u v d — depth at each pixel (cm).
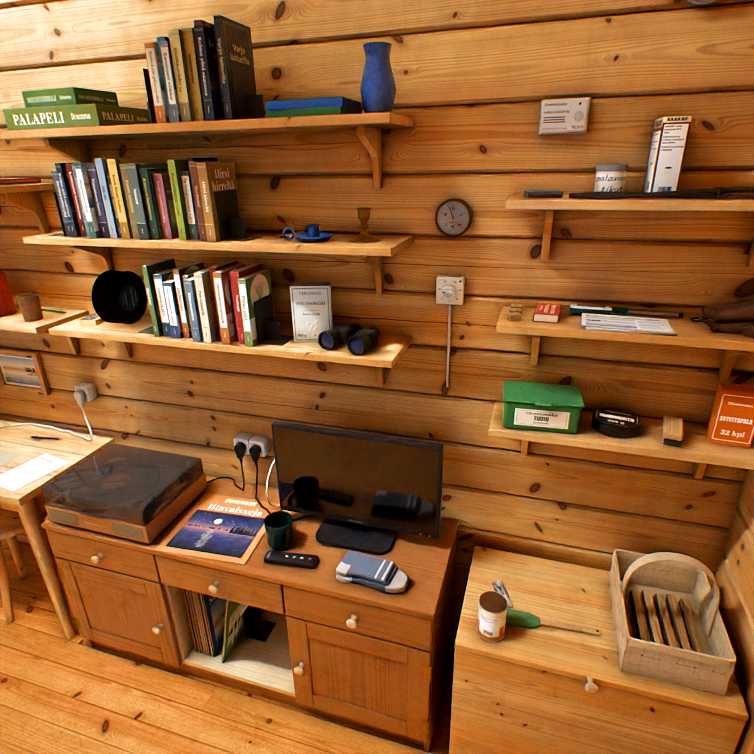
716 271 129.7
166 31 148.5
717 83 116.0
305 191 153.8
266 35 140.8
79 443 212.1
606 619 149.7
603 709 136.5
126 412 210.9
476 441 167.8
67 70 162.2
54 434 219.6
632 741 137.6
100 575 184.0
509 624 148.1
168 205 148.4
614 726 137.6
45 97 145.7
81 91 143.6
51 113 144.1
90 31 155.2
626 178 128.0
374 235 150.5
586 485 162.0
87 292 193.5
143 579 177.7
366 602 148.5
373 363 142.5
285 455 169.7
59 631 215.3
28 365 216.7
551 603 155.4
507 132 132.1
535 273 142.9
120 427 215.3
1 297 188.6
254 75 137.9
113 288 166.0
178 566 168.8
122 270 184.8
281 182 155.0
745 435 131.1
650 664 130.8
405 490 160.5
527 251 141.4
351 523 173.9
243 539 172.1
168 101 136.3
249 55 134.8
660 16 114.6
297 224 158.4
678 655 127.1
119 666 199.8
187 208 146.1
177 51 128.6
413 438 175.3
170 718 180.7
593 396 150.8
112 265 184.4
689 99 118.5
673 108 120.0
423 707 158.6
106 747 172.0
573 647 141.4
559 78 124.5
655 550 163.2
